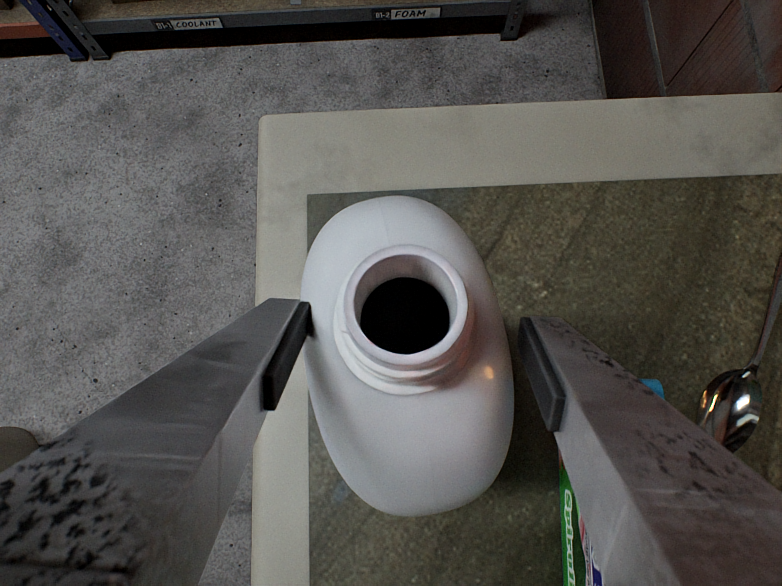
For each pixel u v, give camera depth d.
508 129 0.313
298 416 0.276
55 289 1.214
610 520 0.068
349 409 0.109
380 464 0.112
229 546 1.084
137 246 1.235
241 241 1.235
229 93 1.326
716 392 0.271
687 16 0.928
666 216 0.297
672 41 0.981
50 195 1.268
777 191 0.300
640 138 0.311
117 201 1.262
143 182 1.273
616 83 1.234
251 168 1.278
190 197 1.262
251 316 0.108
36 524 0.053
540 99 1.312
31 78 1.343
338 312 0.093
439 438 0.108
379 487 0.117
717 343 0.281
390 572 0.257
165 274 1.219
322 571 0.257
